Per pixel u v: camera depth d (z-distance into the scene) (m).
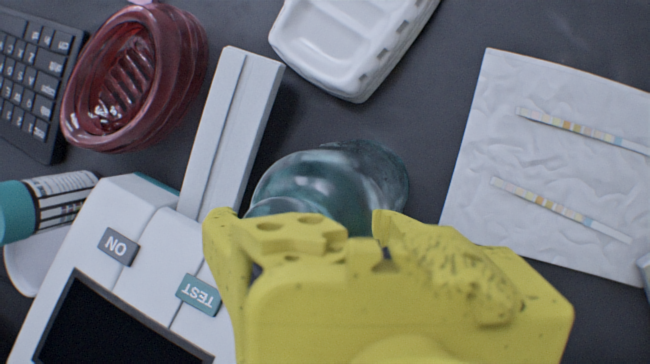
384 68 0.268
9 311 0.447
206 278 0.261
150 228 0.275
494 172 0.268
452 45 0.267
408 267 0.069
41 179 0.302
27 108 0.356
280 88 0.304
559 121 0.249
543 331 0.074
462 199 0.276
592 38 0.240
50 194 0.298
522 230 0.267
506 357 0.075
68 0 0.353
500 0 0.254
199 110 0.325
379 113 0.287
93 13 0.345
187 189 0.296
